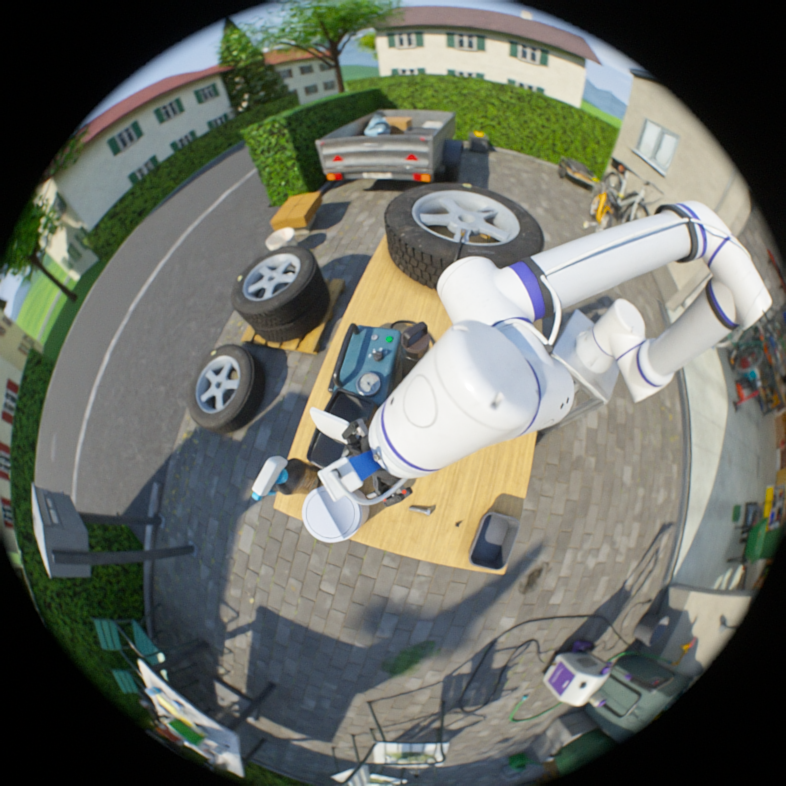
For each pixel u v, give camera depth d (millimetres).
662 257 194
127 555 699
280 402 1615
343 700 873
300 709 806
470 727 668
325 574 1245
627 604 895
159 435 1612
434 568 1225
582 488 1279
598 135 1674
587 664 601
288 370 1688
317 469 647
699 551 811
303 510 517
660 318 1642
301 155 1915
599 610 946
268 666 977
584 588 1042
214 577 1229
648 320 1639
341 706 845
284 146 1721
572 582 1077
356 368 696
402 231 753
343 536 496
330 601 1184
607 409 1424
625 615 860
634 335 599
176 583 1188
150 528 1287
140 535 1315
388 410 253
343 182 2609
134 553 763
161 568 1224
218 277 2155
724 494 897
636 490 1203
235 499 1418
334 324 1781
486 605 1111
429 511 632
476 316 294
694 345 293
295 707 812
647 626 648
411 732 697
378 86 2186
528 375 199
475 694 838
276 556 1289
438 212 919
